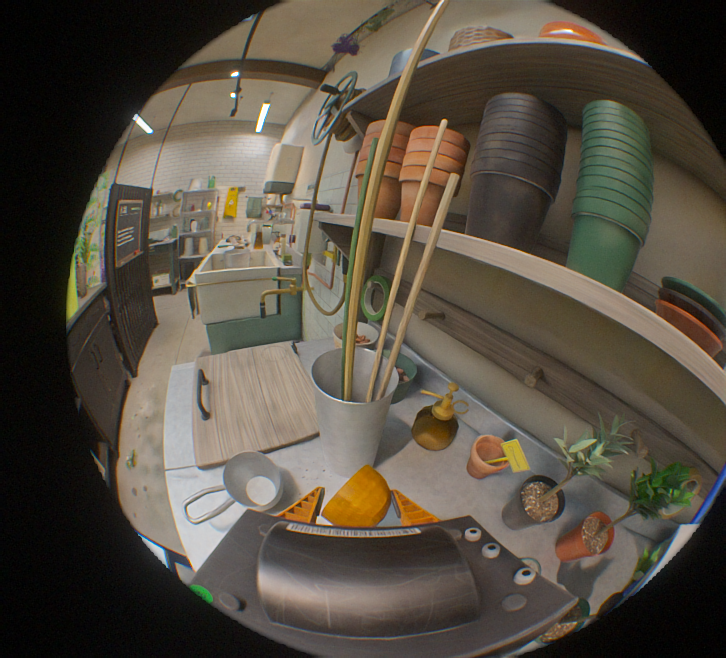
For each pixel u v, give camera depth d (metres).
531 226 0.204
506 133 0.159
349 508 0.092
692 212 0.087
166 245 1.492
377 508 0.099
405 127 0.291
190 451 0.173
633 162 0.078
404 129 0.293
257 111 1.494
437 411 0.348
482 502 0.267
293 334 1.293
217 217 2.192
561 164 0.170
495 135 0.169
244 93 0.901
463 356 0.469
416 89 0.229
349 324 0.153
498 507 0.257
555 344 0.324
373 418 0.214
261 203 2.721
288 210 1.449
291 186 1.344
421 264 0.161
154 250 1.326
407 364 0.509
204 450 0.184
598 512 0.160
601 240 0.129
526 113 0.137
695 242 0.100
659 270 0.171
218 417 0.252
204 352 1.327
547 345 0.335
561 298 0.308
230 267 1.096
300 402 0.364
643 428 0.173
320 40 0.455
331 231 0.466
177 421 0.198
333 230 0.469
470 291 0.436
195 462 0.157
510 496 0.277
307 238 0.719
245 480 0.190
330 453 0.244
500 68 0.125
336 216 0.350
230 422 0.257
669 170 0.094
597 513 0.161
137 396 0.536
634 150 0.071
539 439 0.351
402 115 0.340
